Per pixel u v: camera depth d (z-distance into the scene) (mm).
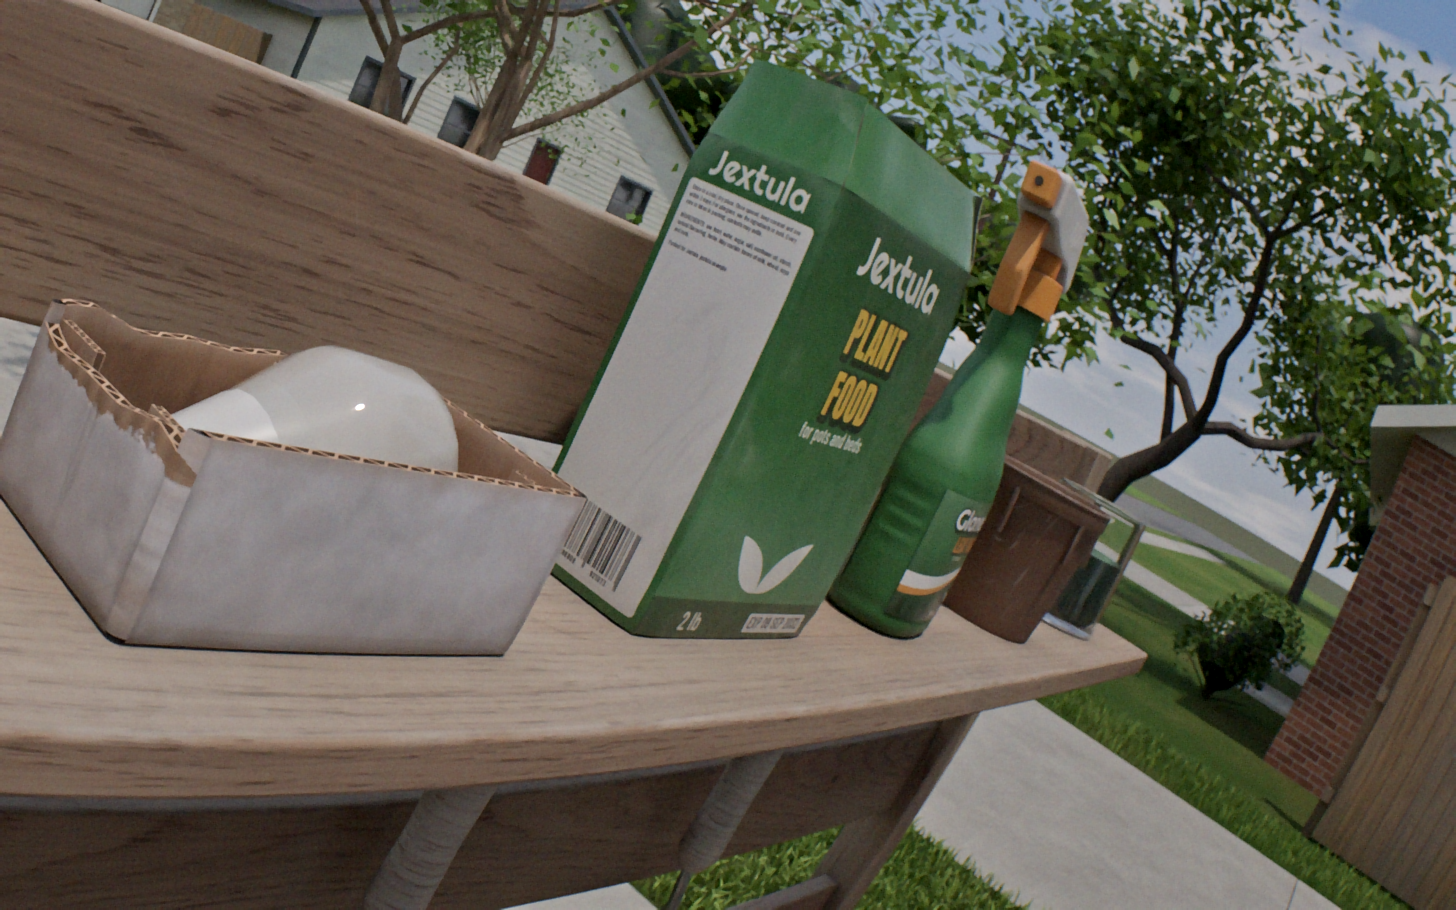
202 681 258
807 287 372
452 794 470
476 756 286
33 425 296
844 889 924
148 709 238
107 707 232
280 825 481
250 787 249
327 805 493
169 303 365
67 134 329
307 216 379
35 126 324
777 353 375
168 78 339
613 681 348
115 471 266
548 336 452
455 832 473
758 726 366
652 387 407
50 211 335
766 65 400
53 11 315
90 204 340
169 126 344
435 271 413
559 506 321
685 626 407
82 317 307
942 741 896
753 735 367
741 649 422
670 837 679
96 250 347
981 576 619
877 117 374
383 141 383
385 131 382
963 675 503
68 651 247
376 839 519
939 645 542
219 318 376
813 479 416
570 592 414
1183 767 5364
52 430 289
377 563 291
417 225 402
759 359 377
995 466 516
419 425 314
